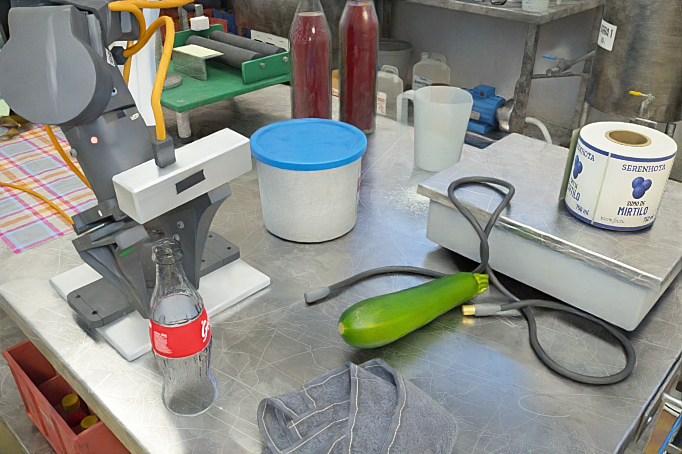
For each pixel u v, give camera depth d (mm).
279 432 513
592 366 606
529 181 755
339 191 773
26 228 829
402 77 3341
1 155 1039
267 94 1326
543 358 608
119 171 425
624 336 635
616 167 619
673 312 681
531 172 778
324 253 782
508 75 3152
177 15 3950
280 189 765
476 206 700
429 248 794
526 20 2227
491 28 3117
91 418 1185
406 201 905
